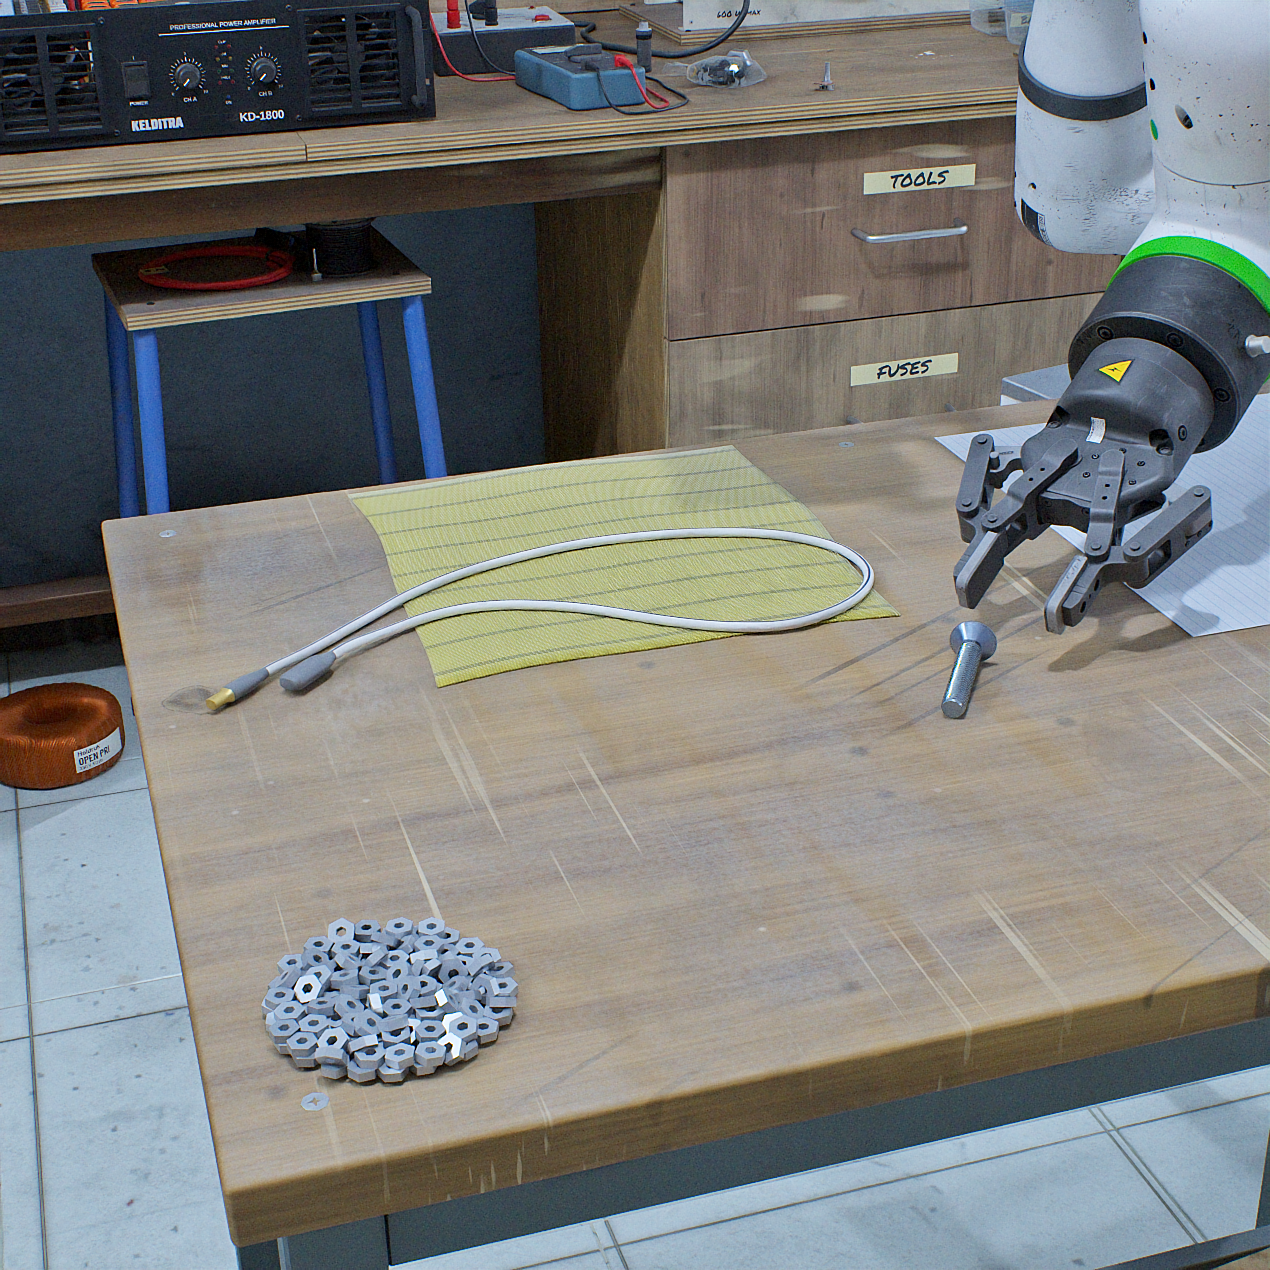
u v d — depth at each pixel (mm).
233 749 957
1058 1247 1827
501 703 994
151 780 933
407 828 889
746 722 971
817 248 2450
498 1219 755
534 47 2535
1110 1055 815
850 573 1123
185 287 2341
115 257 2498
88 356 2970
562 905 831
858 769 928
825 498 1228
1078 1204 1877
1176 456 1050
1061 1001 765
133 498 2647
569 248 2824
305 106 2228
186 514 1226
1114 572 1014
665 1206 1888
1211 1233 1839
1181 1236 1836
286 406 3092
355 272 2401
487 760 943
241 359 3040
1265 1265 1514
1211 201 1099
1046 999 766
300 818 898
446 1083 728
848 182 2427
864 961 791
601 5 2962
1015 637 1049
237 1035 756
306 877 854
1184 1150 1941
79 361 2969
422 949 789
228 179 2176
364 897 840
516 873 854
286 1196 688
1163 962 786
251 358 3044
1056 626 1002
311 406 3103
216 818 900
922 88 2390
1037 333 2591
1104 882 838
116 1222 1882
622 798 908
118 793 2604
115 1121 2013
